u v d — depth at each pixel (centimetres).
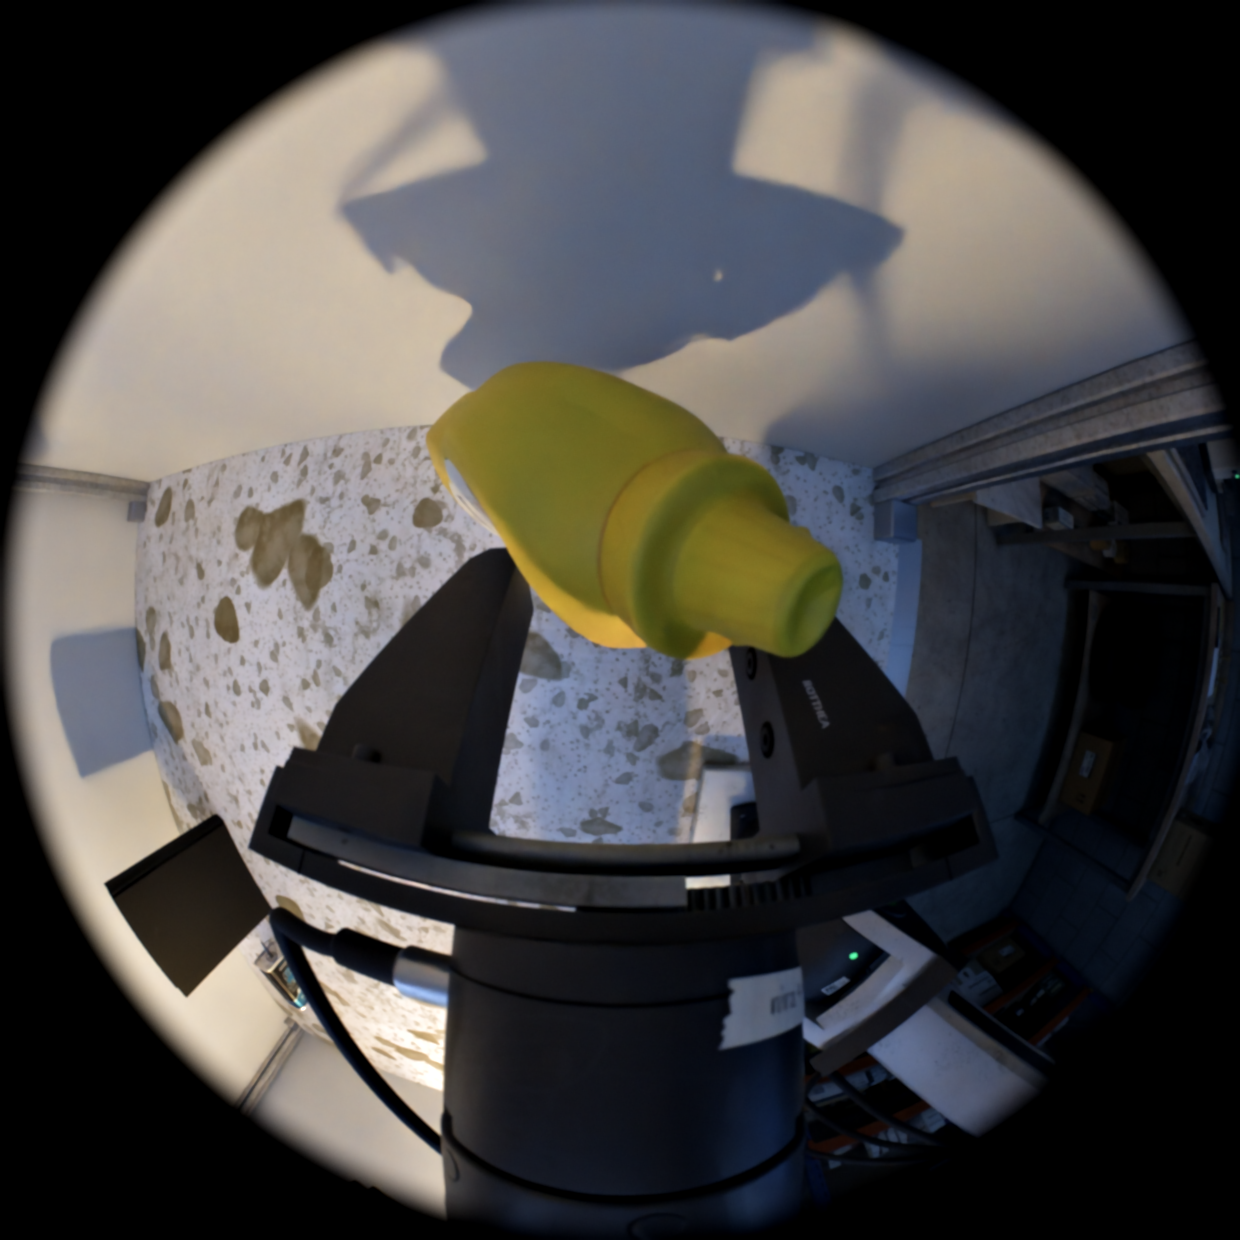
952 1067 5.2
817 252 8.2
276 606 27.5
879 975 12.0
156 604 27.0
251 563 27.1
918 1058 7.0
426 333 14.3
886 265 7.7
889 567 28.0
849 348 13.2
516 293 12.1
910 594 28.5
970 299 7.3
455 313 13.1
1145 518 73.8
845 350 13.5
